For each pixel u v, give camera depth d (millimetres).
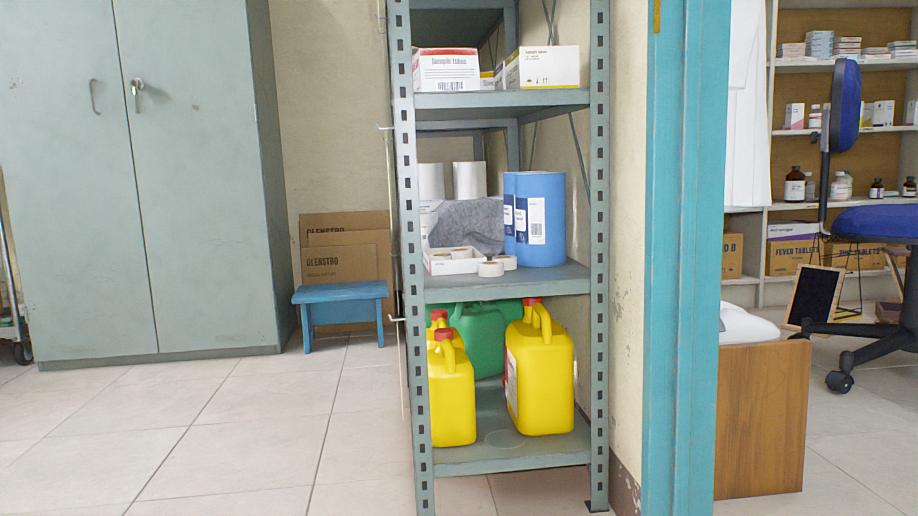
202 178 2237
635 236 1074
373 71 2681
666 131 974
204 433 1720
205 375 2196
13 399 2036
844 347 2225
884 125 2765
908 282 1913
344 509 1317
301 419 1788
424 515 1225
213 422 1791
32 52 2101
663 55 953
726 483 1288
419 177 2476
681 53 955
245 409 1877
